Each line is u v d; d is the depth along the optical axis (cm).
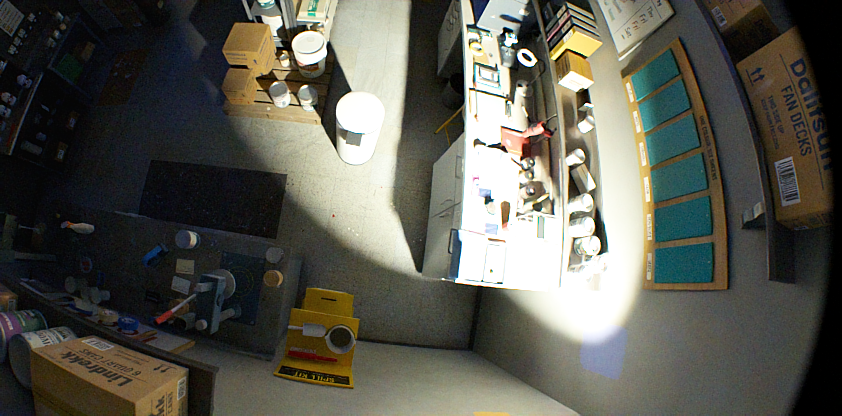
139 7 264.3
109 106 282.7
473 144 176.0
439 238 210.1
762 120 22.1
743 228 38.7
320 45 237.1
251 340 158.3
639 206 90.4
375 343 229.5
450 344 239.9
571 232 114.7
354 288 249.1
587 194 109.4
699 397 40.9
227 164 268.1
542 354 139.7
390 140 271.6
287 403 105.1
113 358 59.1
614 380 83.3
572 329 121.0
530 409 108.5
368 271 251.5
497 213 168.3
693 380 46.0
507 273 162.3
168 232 168.8
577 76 118.9
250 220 257.9
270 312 161.2
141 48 296.7
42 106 222.7
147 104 281.4
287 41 281.0
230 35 232.3
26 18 175.0
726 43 28.4
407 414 107.4
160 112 279.2
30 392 51.2
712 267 49.7
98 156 271.7
